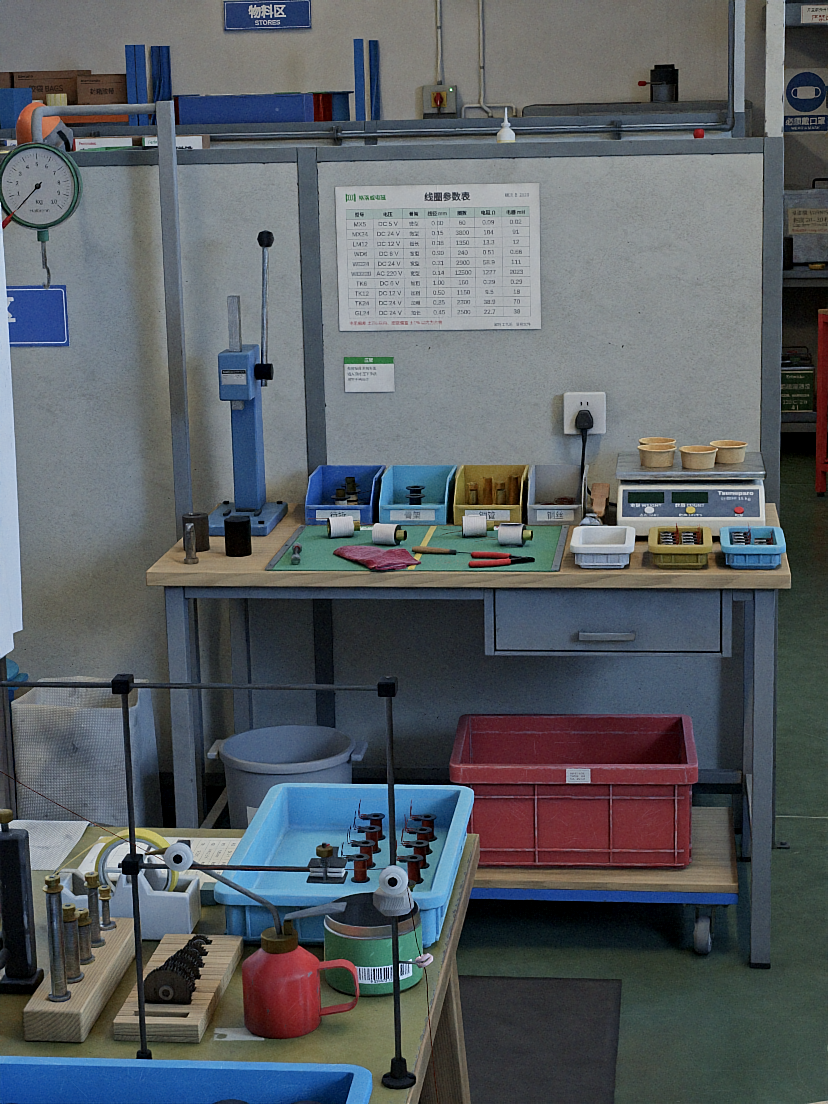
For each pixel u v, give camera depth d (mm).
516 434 4524
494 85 9770
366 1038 2093
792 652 6202
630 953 4115
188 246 4522
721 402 4458
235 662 4616
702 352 4441
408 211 4448
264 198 4481
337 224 4471
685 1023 3807
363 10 9768
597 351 4466
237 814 4219
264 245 4330
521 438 4525
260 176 4472
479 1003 3899
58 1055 2073
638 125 6886
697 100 9677
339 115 9510
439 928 2314
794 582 7043
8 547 3231
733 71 6773
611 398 4484
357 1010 2157
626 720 4391
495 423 4525
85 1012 2103
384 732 4701
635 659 4598
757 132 9676
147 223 4521
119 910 2337
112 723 4454
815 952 4098
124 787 4486
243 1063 1900
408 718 4688
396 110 9847
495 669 4640
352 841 2599
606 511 4292
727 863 4150
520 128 6932
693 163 4361
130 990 2218
